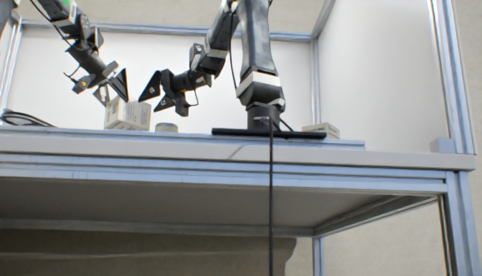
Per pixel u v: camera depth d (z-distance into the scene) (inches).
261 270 64.18
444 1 30.72
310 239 65.88
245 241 65.39
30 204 46.61
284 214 49.59
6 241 63.98
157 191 36.95
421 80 34.68
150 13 77.04
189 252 64.56
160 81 46.69
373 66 45.81
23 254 63.51
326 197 37.83
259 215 51.01
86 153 25.44
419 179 27.06
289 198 38.81
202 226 61.62
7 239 64.07
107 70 46.35
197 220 57.69
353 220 44.63
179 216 53.86
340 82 58.24
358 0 51.89
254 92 30.51
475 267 25.26
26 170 25.29
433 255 65.89
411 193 27.36
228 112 69.27
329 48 65.02
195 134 26.74
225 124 68.60
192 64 45.44
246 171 26.30
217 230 61.91
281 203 41.73
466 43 77.79
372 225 66.93
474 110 73.73
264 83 30.93
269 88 30.99
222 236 65.48
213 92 70.17
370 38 47.11
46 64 69.77
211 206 44.81
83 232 64.83
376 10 45.61
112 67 46.95
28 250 63.71
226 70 71.55
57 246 64.05
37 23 70.64
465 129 27.54
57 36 71.45
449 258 26.24
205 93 70.03
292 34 73.29
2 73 67.54
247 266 64.27
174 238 65.10
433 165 26.64
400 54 38.99
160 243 64.79
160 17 76.87
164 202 42.91
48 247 63.96
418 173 26.83
